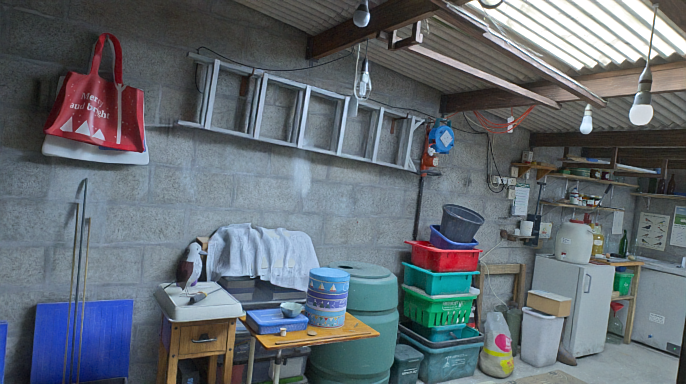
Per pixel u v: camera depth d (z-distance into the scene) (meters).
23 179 2.125
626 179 4.983
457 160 3.599
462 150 3.617
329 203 3.016
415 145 3.357
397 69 3.145
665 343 4.261
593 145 3.548
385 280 2.650
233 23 2.567
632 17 1.852
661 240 4.889
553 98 2.625
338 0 2.281
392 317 2.670
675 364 4.005
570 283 3.846
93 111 2.146
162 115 2.419
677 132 3.052
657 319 4.333
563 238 3.931
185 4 2.424
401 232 3.367
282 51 2.739
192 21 2.451
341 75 2.969
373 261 3.258
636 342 4.527
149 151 2.401
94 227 2.302
